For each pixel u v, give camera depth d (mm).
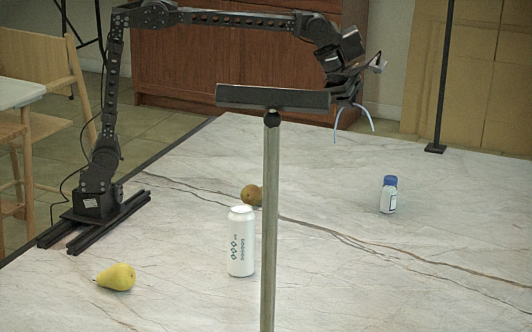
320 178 2955
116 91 2463
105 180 2546
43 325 2179
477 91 5172
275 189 1541
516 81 5082
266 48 5212
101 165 2526
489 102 5166
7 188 4173
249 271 2391
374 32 5445
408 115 5390
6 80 3627
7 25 6375
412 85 5330
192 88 5498
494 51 5078
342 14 4996
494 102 5156
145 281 2368
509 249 2570
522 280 2422
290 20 2423
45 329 2165
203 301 2291
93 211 2576
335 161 3078
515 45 5030
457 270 2460
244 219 2320
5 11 6334
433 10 5165
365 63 2447
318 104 1458
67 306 2254
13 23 6351
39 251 2490
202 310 2255
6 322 2186
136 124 5440
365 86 5602
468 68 5154
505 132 5181
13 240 4158
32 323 2185
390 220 2707
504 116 5158
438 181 2958
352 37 2447
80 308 2248
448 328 2214
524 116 5119
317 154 3126
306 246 2554
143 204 2744
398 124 5553
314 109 1463
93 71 6260
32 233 3648
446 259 2511
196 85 5473
